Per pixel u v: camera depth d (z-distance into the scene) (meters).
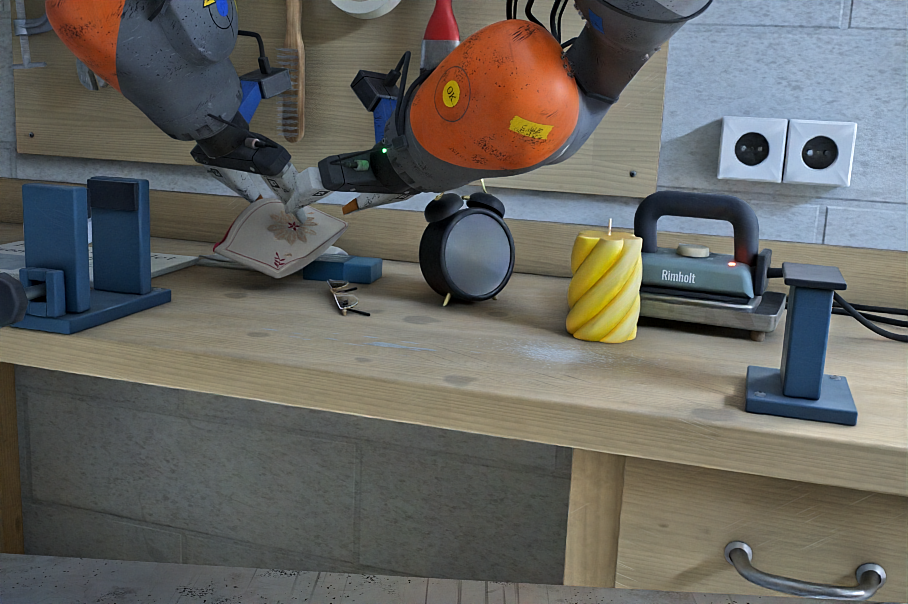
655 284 0.991
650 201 1.011
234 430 1.465
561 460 1.314
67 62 1.419
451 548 1.390
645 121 1.184
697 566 0.749
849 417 0.702
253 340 0.868
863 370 0.858
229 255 1.080
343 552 1.446
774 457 0.689
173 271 1.170
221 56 0.912
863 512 0.703
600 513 0.780
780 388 0.750
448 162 0.884
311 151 1.327
